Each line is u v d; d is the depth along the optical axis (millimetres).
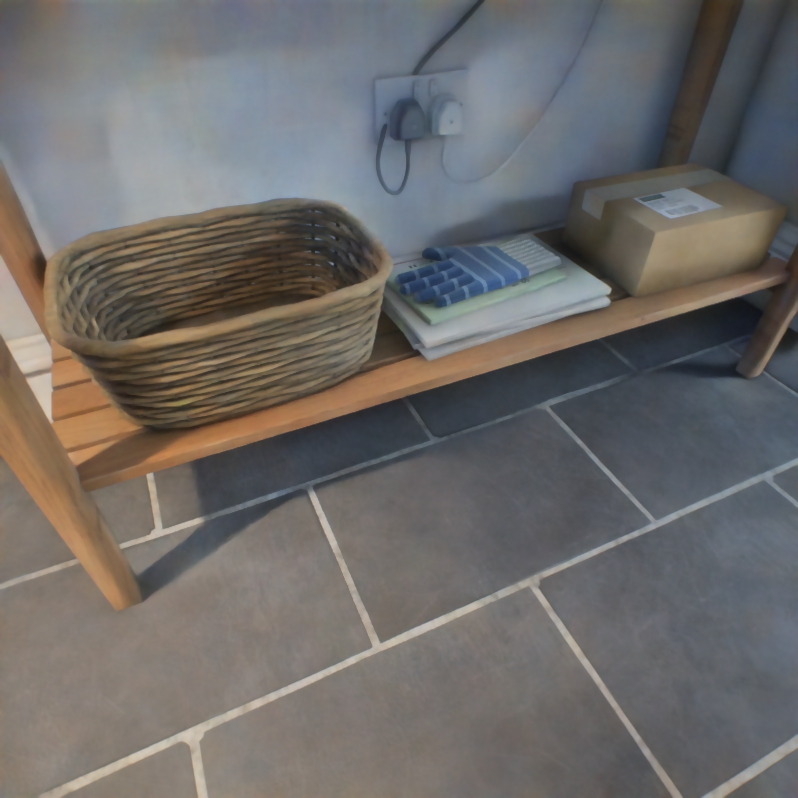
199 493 798
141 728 575
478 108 854
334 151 803
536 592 691
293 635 648
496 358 706
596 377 994
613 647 640
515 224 1022
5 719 581
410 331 717
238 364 569
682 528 760
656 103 988
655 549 736
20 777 543
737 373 1006
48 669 618
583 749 564
